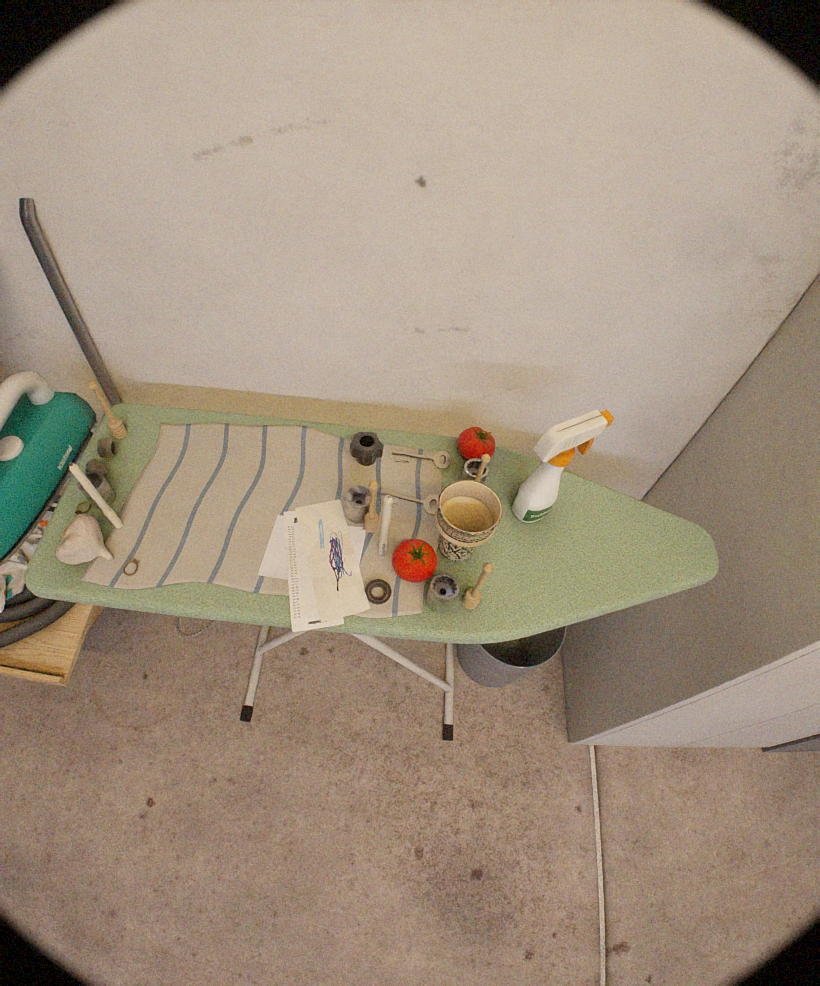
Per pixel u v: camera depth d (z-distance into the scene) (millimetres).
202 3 436
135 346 851
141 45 469
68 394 724
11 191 610
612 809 1299
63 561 602
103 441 713
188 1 432
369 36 469
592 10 429
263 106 532
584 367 832
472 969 1071
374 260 697
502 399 906
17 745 1237
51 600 1017
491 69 490
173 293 757
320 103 529
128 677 1376
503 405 919
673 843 1256
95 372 872
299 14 451
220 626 1485
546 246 661
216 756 1290
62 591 614
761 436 753
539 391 884
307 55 486
